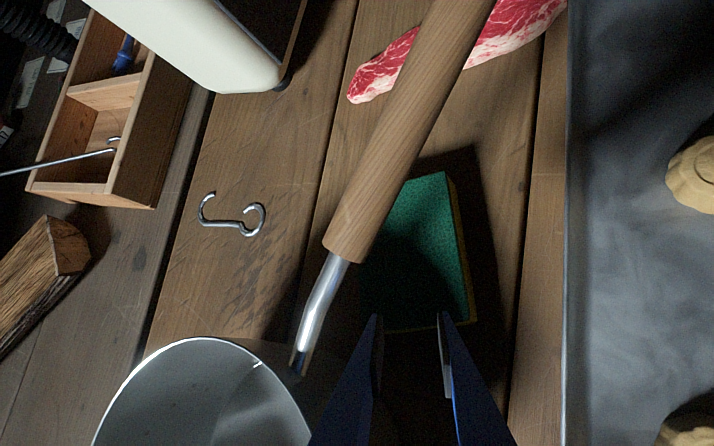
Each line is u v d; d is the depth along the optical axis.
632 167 0.198
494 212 0.227
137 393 0.214
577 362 0.184
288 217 0.296
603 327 0.186
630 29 0.216
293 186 0.302
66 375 0.417
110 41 0.526
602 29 0.222
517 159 0.229
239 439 0.257
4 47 2.944
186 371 0.230
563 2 0.234
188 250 0.337
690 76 0.197
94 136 0.507
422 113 0.145
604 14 0.224
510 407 0.199
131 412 0.216
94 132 0.510
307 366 0.175
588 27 0.225
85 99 0.486
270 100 0.339
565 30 0.236
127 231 0.435
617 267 0.189
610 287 0.189
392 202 0.156
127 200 0.396
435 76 0.143
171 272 0.340
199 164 0.361
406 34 0.278
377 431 0.192
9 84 2.711
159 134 0.421
